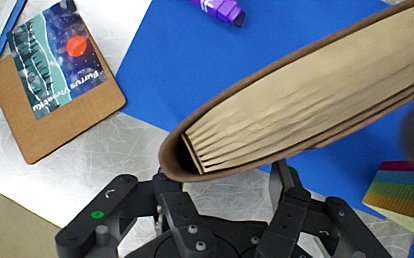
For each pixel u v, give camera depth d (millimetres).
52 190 334
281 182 182
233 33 336
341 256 147
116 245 134
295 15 333
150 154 330
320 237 168
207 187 324
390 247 305
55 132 336
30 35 349
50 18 350
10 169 340
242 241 135
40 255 1194
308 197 168
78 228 129
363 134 317
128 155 332
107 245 133
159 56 339
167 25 342
